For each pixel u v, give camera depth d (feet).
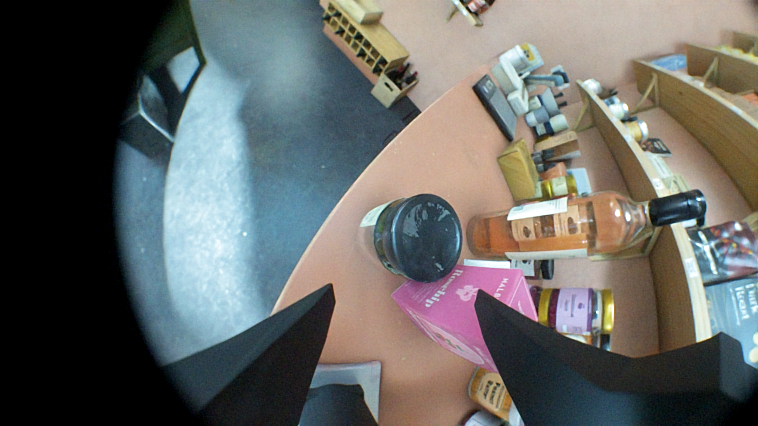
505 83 1.827
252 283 1.274
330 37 2.712
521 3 2.100
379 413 0.265
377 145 3.654
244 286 1.155
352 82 3.277
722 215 0.546
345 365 0.276
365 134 3.446
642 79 1.773
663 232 0.706
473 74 1.337
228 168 1.239
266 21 1.345
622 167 1.543
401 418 0.299
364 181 0.494
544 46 2.652
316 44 2.476
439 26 2.876
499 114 1.350
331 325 0.307
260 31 1.315
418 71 3.934
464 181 0.894
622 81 2.449
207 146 0.913
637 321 0.761
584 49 2.360
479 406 0.558
